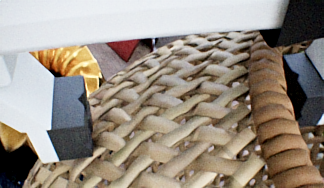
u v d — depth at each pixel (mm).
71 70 404
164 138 77
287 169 56
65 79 87
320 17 50
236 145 67
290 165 55
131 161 268
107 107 102
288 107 65
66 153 84
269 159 59
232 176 64
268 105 64
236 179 63
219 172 65
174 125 80
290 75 93
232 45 96
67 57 412
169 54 116
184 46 112
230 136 70
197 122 77
